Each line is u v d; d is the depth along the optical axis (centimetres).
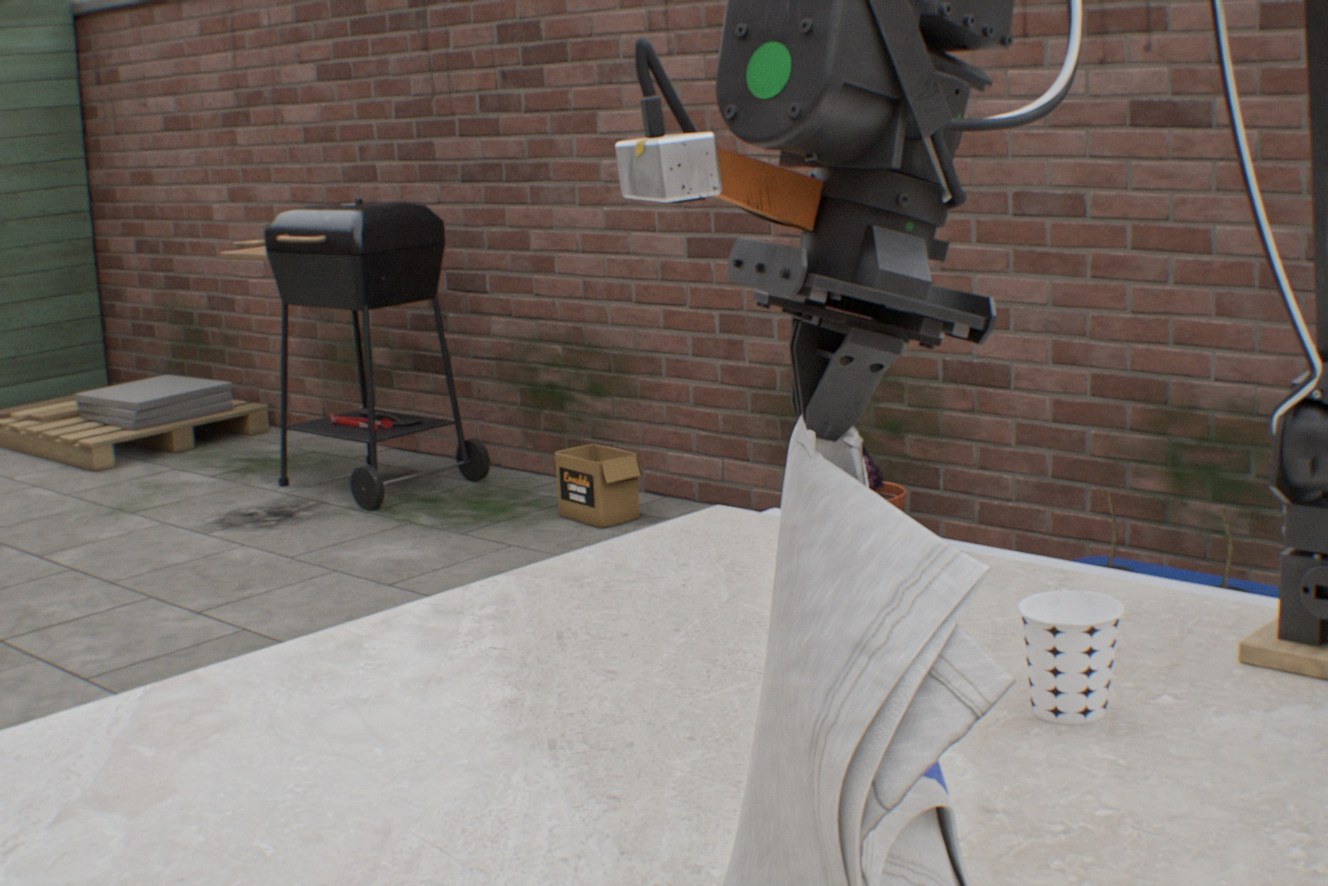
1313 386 112.1
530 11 523.0
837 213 70.7
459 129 556.2
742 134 66.7
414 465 584.2
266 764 111.2
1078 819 96.9
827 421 72.9
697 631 134.8
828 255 70.8
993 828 96.5
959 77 71.2
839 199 70.7
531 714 118.5
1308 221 366.9
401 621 140.8
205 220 673.9
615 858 95.5
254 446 629.6
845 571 71.2
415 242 527.6
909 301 67.9
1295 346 374.7
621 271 517.5
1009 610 135.7
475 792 105.5
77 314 734.0
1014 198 418.4
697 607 140.9
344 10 586.6
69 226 725.9
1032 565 147.5
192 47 657.7
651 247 507.0
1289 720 109.1
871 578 70.8
